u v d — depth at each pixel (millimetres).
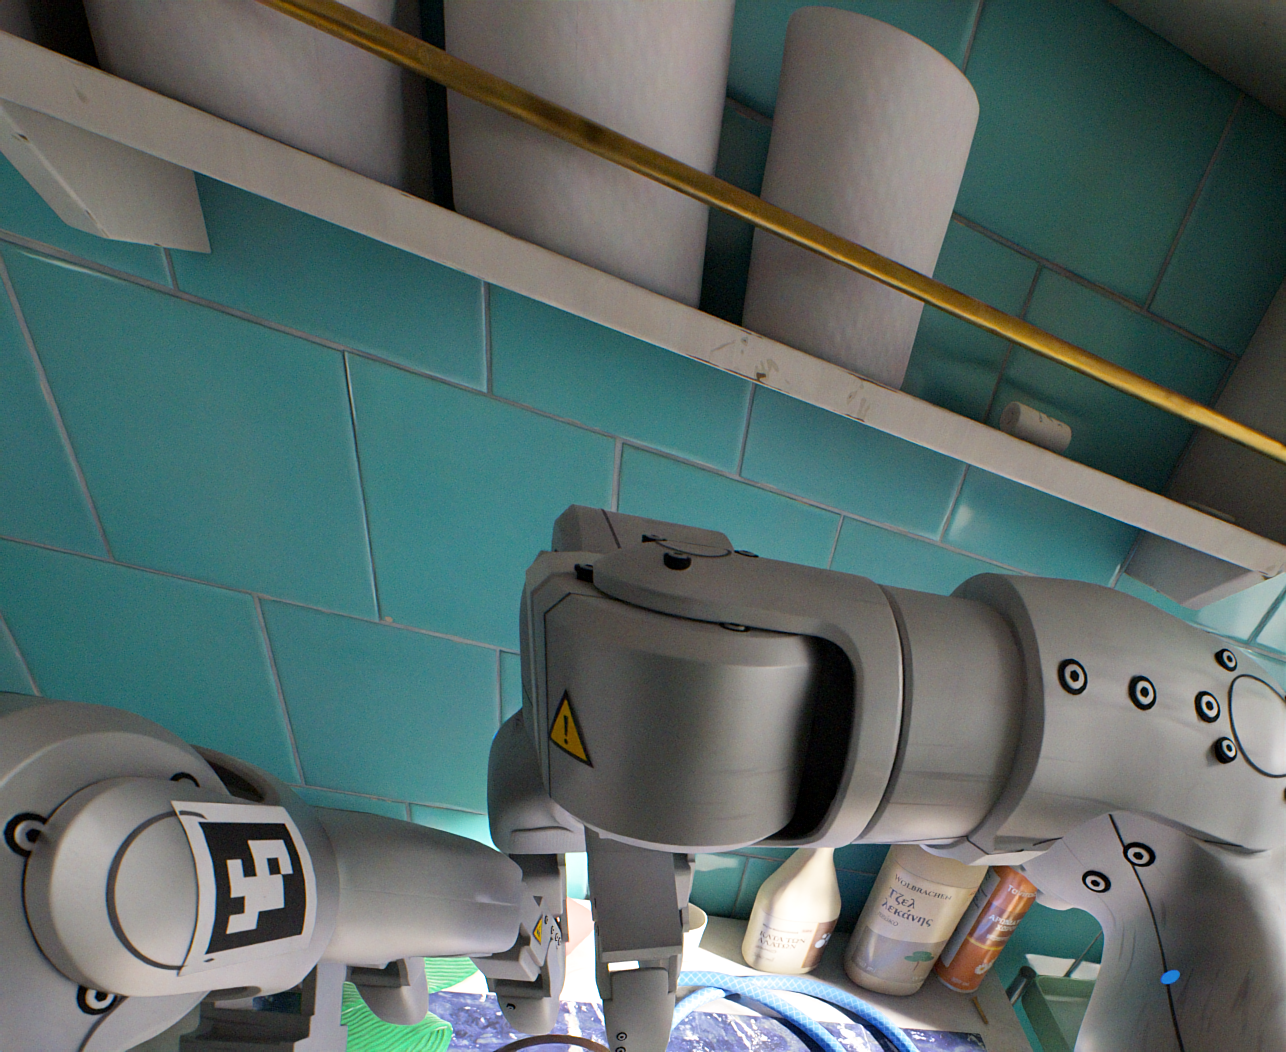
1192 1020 149
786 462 428
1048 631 137
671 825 124
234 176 230
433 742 524
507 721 217
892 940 612
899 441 429
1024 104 338
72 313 341
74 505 394
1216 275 394
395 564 437
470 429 395
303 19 214
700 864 644
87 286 336
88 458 380
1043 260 380
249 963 122
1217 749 150
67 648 444
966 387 414
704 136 270
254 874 118
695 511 440
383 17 240
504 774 217
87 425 371
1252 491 402
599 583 116
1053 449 377
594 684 111
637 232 270
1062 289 389
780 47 315
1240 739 153
